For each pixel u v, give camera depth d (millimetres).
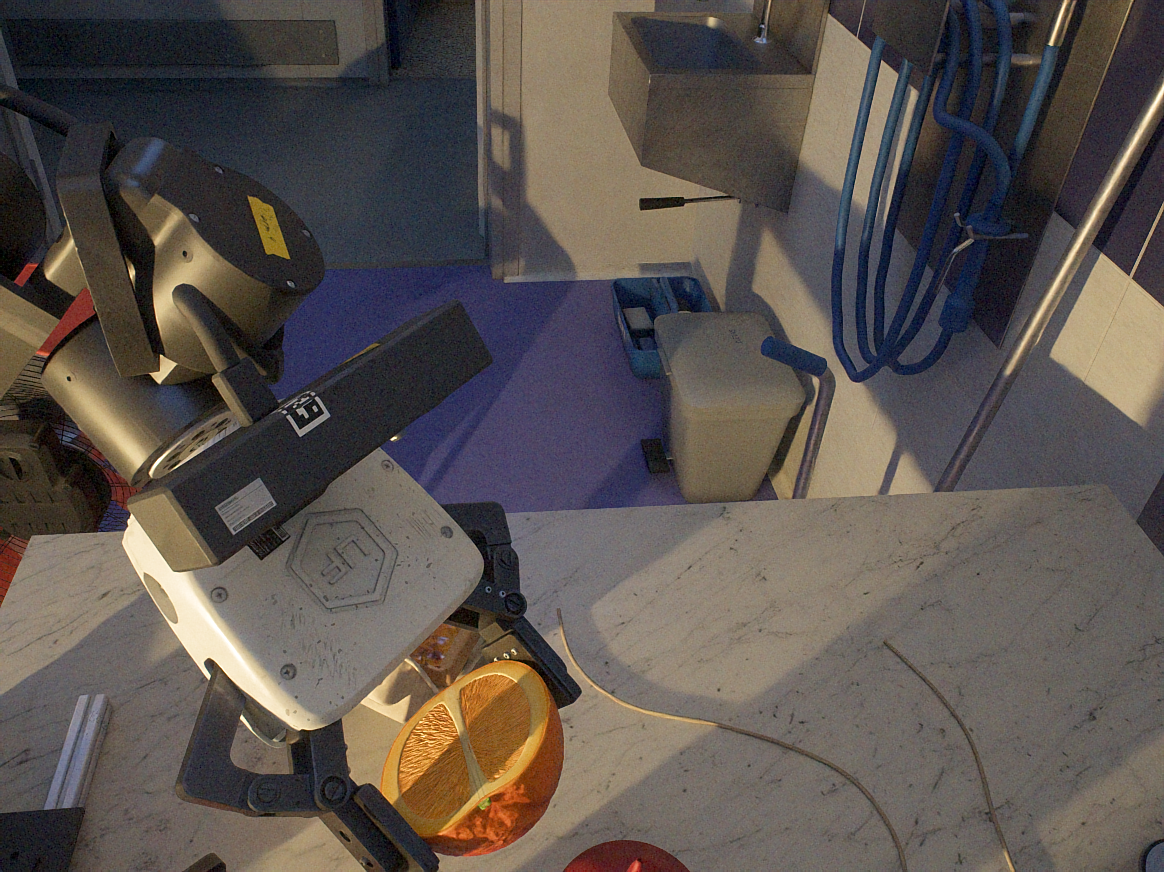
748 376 2106
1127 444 1171
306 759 351
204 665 343
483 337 2784
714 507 974
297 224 357
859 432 1921
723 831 706
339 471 292
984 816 725
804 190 2135
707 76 2003
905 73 1497
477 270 3078
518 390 2595
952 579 913
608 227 2995
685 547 928
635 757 750
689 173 2137
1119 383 1179
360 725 759
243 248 321
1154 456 1127
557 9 2566
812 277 2117
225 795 319
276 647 327
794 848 698
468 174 3628
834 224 1987
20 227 338
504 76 2651
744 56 2176
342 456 294
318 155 3694
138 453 344
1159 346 1110
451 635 721
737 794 729
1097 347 1215
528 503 2256
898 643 850
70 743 712
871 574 913
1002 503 1000
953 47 1274
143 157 315
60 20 3924
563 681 392
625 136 2817
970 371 1509
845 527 961
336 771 333
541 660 392
